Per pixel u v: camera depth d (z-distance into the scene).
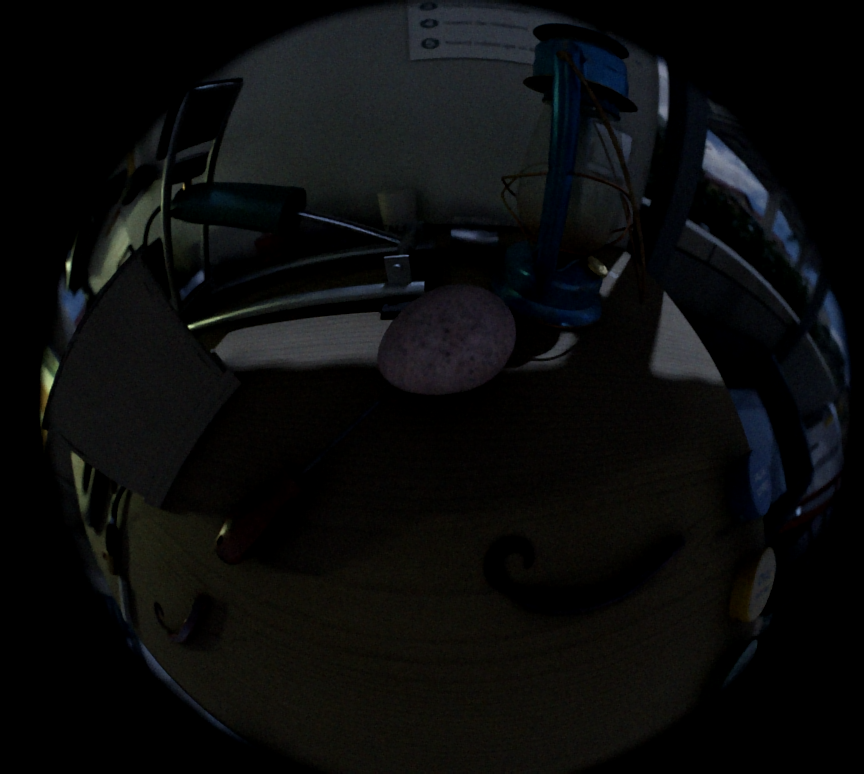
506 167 0.234
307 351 0.177
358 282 0.230
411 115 0.170
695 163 0.098
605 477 0.116
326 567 0.095
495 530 0.107
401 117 0.172
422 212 0.303
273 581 0.087
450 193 0.276
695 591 0.063
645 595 0.074
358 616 0.082
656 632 0.057
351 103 0.140
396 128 0.186
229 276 0.318
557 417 0.139
